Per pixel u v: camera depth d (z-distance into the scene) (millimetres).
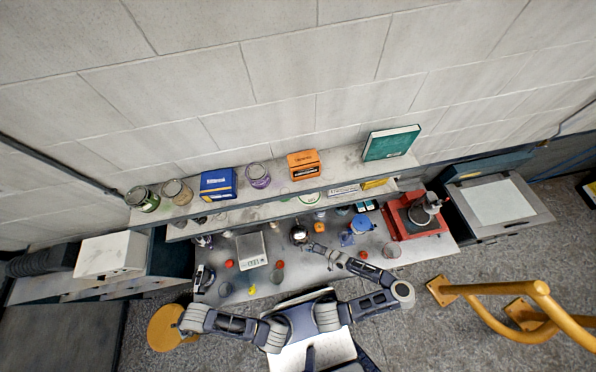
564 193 2524
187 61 593
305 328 1112
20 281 1267
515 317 1977
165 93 663
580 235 2298
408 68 762
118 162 888
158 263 1332
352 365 1014
